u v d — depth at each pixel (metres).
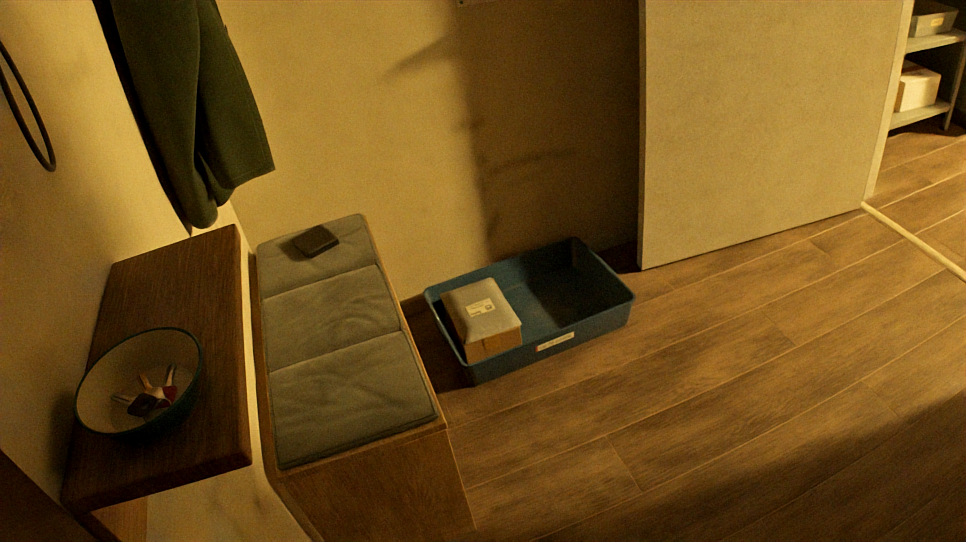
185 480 0.403
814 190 1.937
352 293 1.347
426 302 1.934
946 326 1.541
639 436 1.451
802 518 1.190
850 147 1.864
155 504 0.538
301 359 1.200
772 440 1.371
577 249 1.980
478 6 1.471
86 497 0.380
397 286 1.877
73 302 0.512
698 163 1.748
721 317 1.736
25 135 0.395
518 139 1.731
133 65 0.833
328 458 1.014
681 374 1.589
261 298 1.386
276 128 1.469
